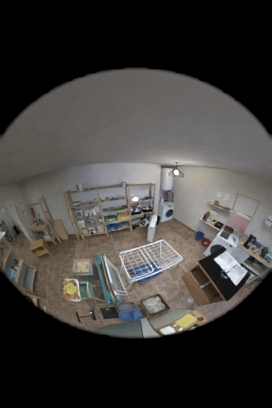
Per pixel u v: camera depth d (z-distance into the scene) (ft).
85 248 6.871
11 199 2.672
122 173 8.101
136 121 1.009
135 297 2.845
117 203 9.122
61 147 1.568
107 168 7.394
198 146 1.876
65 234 7.480
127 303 2.355
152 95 0.332
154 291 3.243
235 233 3.900
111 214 8.729
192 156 3.380
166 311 1.332
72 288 1.691
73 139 1.344
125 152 3.579
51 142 1.053
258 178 2.041
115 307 1.842
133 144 2.424
